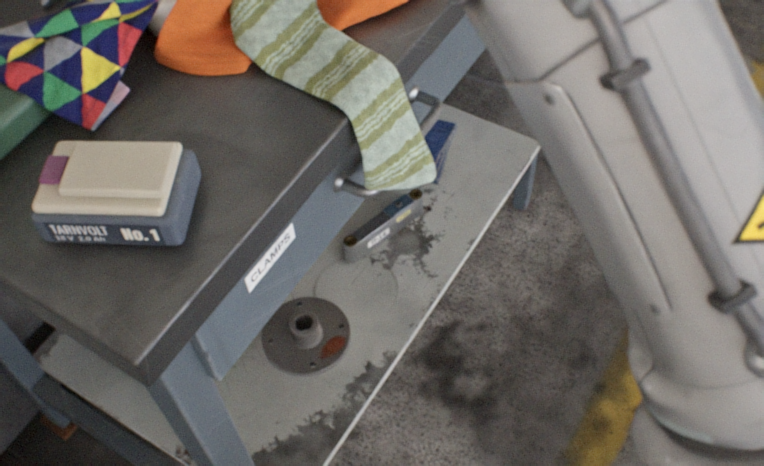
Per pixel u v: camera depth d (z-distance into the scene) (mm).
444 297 1619
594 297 1605
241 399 1289
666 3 213
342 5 734
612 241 250
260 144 659
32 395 1338
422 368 1527
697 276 233
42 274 590
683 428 263
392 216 1428
